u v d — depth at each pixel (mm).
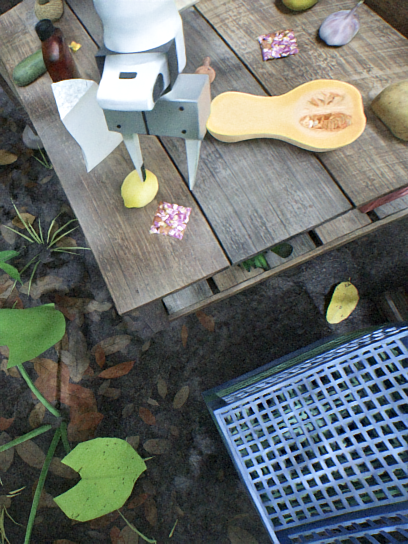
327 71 607
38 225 1680
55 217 1685
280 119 578
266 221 604
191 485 1231
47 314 1033
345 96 542
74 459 791
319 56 618
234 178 642
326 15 626
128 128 514
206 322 1334
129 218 709
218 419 723
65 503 769
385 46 577
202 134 476
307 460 789
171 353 1365
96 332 1501
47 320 995
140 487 1278
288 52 636
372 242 1151
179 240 659
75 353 1466
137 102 400
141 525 1243
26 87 878
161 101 448
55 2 839
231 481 1180
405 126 506
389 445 733
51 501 1334
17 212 1566
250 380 987
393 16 574
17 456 1395
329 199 567
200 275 633
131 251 694
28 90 873
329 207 565
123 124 513
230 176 645
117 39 398
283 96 582
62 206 1680
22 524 1362
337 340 915
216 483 1200
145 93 392
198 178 670
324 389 805
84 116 658
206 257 635
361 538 1006
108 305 1503
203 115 453
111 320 1486
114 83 416
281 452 1139
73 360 1452
